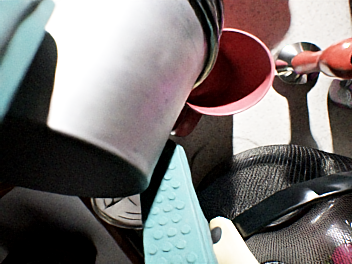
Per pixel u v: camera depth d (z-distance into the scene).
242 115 0.296
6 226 0.476
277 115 0.300
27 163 0.056
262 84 0.197
